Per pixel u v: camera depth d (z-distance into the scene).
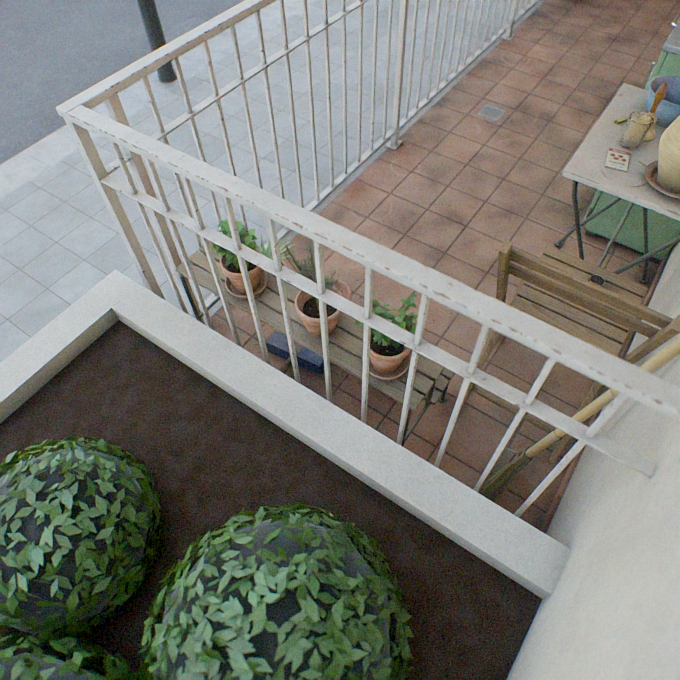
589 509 1.157
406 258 0.887
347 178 2.588
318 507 1.244
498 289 1.432
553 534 1.392
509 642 1.074
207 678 0.837
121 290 1.566
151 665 0.895
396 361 1.314
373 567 1.164
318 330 1.427
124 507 1.077
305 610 0.867
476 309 0.822
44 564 0.982
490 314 0.816
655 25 3.500
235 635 0.837
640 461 0.875
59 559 0.972
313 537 0.972
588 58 3.240
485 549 1.126
